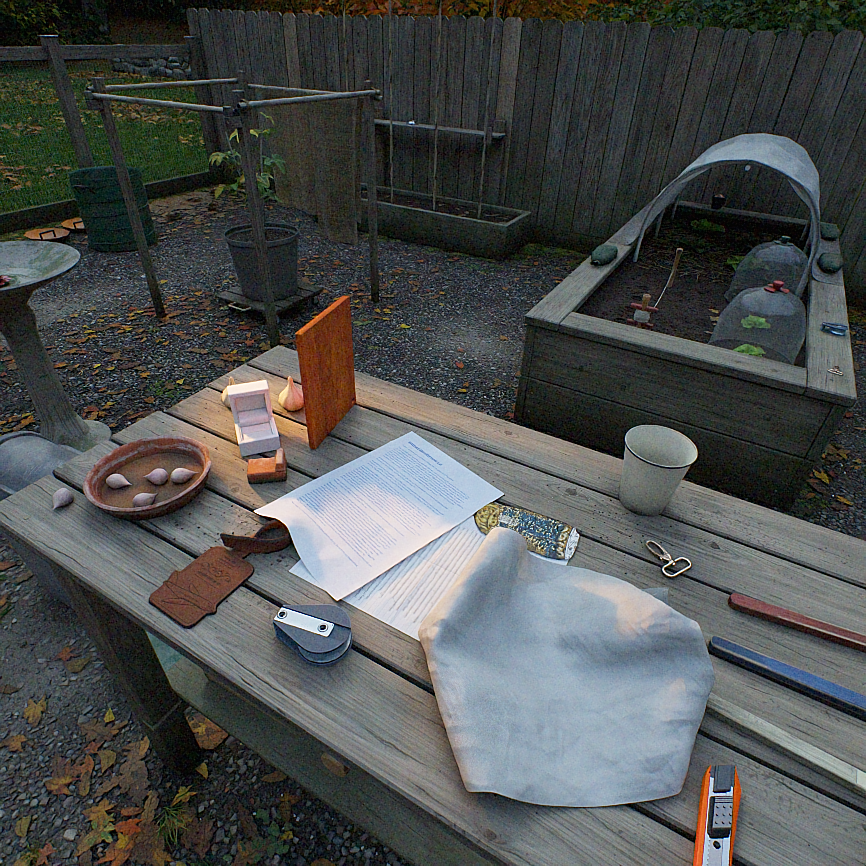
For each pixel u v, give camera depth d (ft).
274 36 15.564
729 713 1.807
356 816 3.167
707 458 6.797
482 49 13.093
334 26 14.573
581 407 7.326
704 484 7.009
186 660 3.912
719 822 1.538
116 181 12.480
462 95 13.881
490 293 11.888
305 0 60.521
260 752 3.434
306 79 15.746
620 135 12.567
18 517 2.463
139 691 3.385
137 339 9.689
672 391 6.595
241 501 2.603
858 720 1.839
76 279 11.814
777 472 6.447
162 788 4.000
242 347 9.563
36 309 10.543
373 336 10.068
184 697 3.697
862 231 11.259
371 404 3.304
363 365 9.189
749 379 6.048
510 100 13.351
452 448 2.981
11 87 44.170
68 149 23.175
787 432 6.166
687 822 1.582
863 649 2.041
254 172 7.608
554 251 14.325
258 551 2.324
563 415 7.529
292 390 3.164
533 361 7.342
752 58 10.768
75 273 12.083
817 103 10.625
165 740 3.754
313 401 2.792
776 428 6.204
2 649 4.839
